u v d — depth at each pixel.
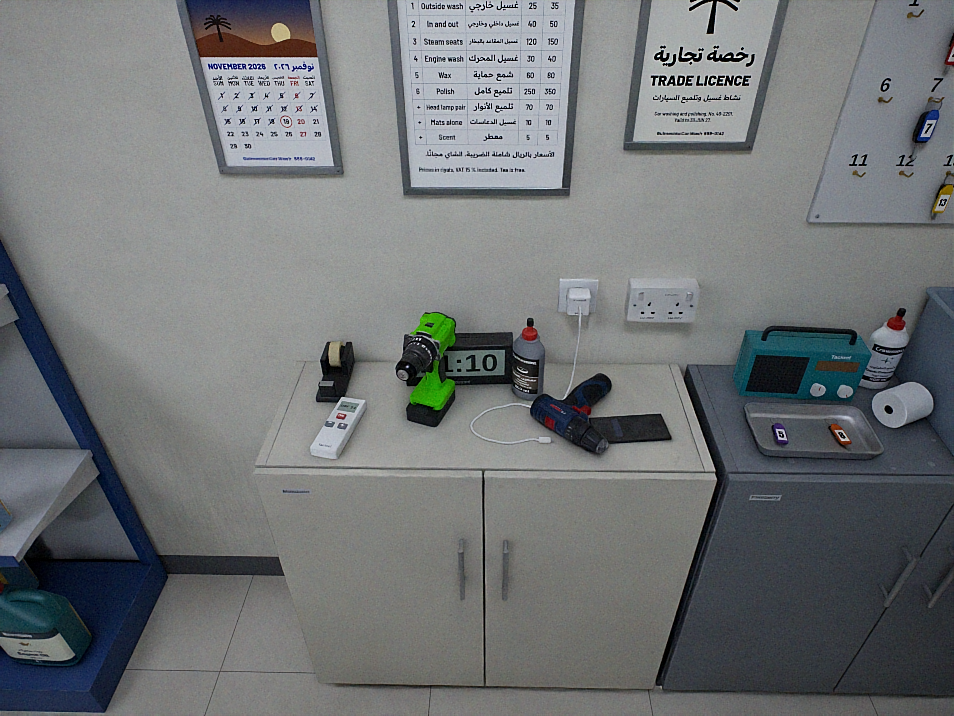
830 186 1.263
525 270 1.405
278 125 1.222
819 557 1.384
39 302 1.480
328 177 1.288
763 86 1.158
